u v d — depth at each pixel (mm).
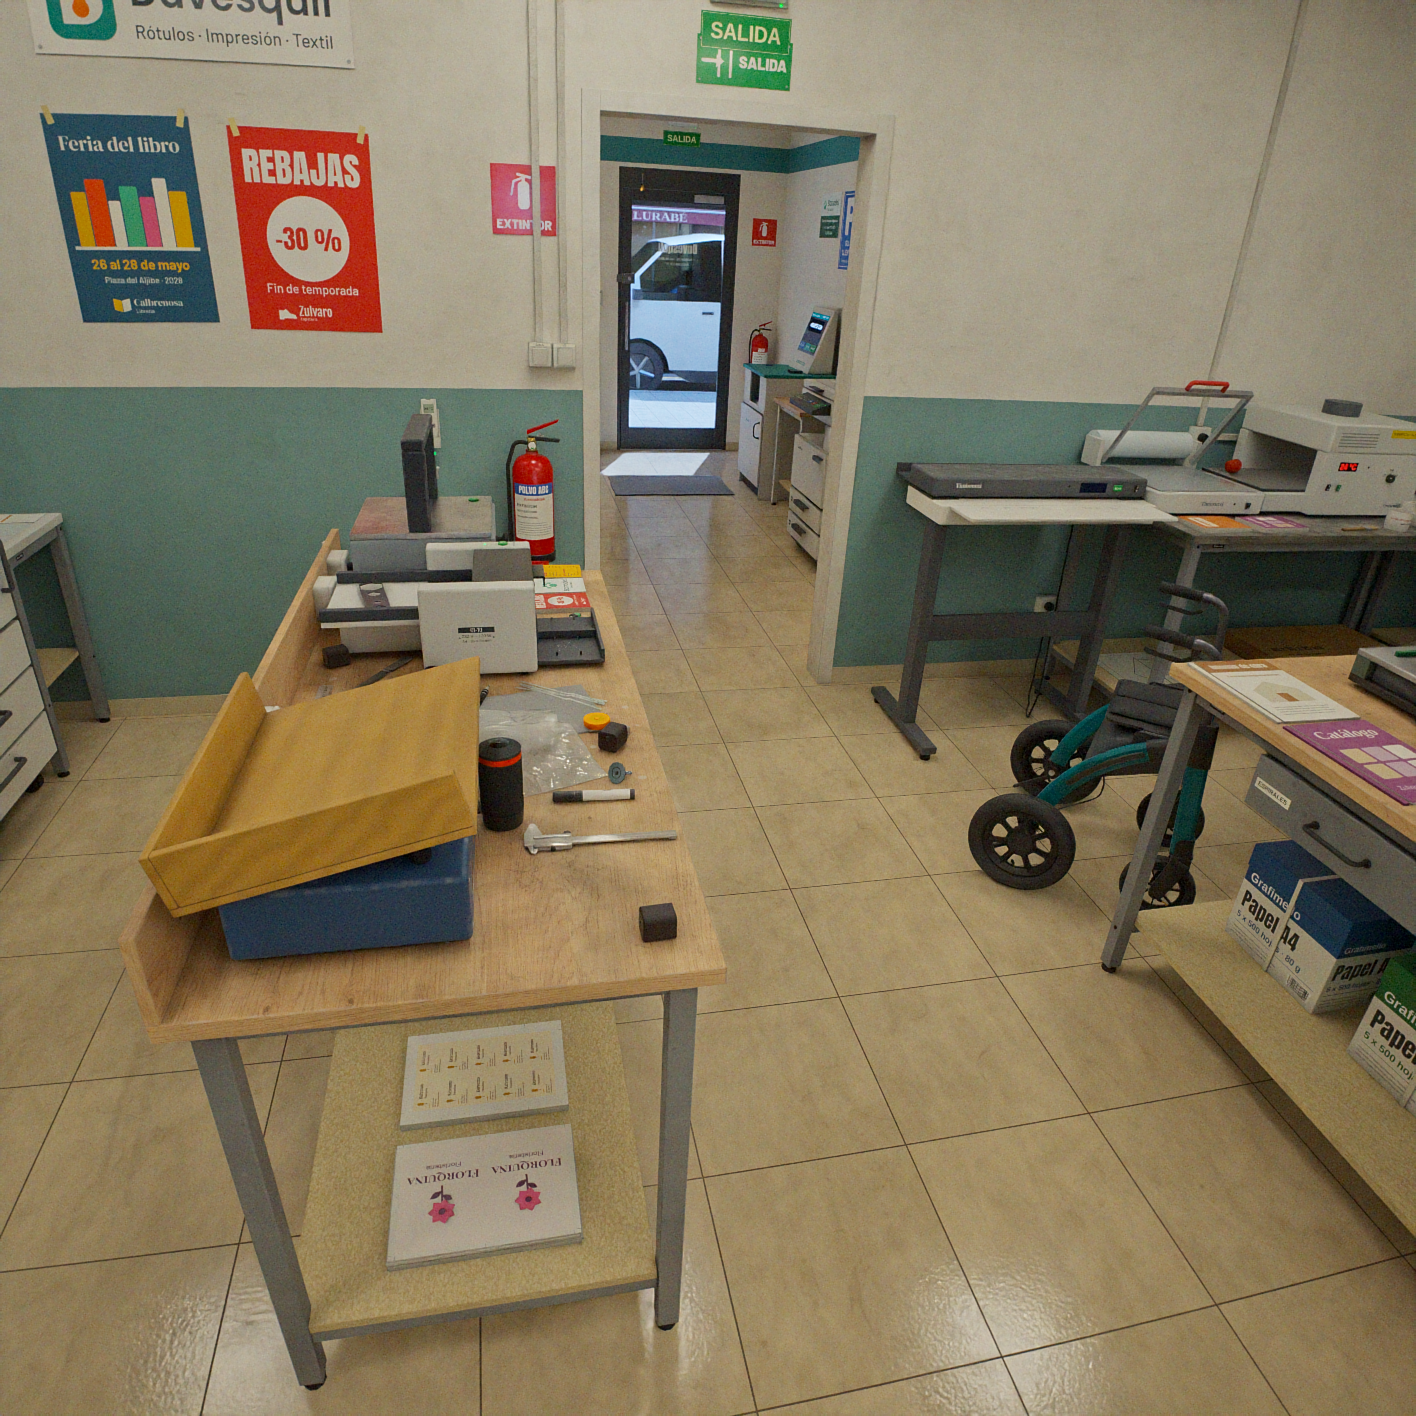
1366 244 3676
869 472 3684
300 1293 1387
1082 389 3710
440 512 2261
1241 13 3181
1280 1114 2093
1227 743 3755
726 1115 2035
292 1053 2119
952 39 3043
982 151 3225
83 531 3172
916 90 3093
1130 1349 1613
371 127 2824
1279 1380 1568
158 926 1074
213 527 3260
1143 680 3829
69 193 2729
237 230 2872
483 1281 1500
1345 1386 1559
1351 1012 2148
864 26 2974
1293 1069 1985
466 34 2766
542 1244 1549
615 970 1187
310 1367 1458
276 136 2780
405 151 2873
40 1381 1465
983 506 3185
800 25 2937
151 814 2934
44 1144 1861
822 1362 1578
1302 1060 2009
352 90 2770
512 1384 1520
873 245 3288
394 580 2063
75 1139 1878
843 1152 1964
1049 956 2552
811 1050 2214
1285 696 1995
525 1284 1500
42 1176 1797
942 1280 1719
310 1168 1859
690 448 8402
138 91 2654
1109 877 2894
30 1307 1570
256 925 1125
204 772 1164
